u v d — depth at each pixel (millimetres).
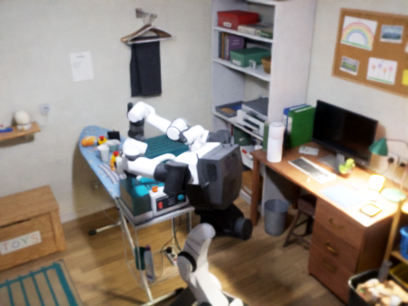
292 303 2769
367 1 2678
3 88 2988
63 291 2903
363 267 2572
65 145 3408
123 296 2855
